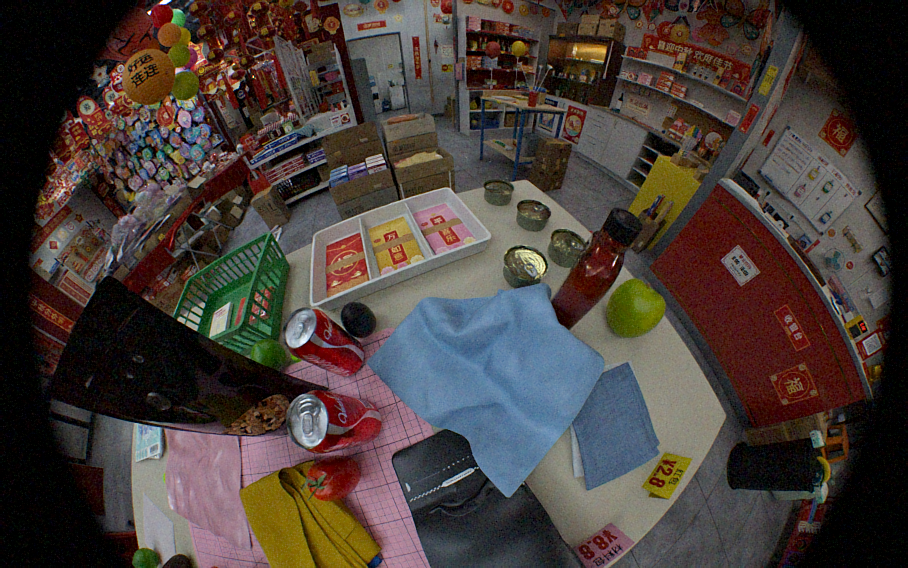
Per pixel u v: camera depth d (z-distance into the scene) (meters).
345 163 1.190
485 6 1.482
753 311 0.526
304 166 1.733
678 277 1.012
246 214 2.134
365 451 0.211
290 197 1.916
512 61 2.342
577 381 0.198
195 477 0.119
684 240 0.898
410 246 0.403
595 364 0.195
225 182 1.786
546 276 0.366
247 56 0.621
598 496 0.165
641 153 1.768
